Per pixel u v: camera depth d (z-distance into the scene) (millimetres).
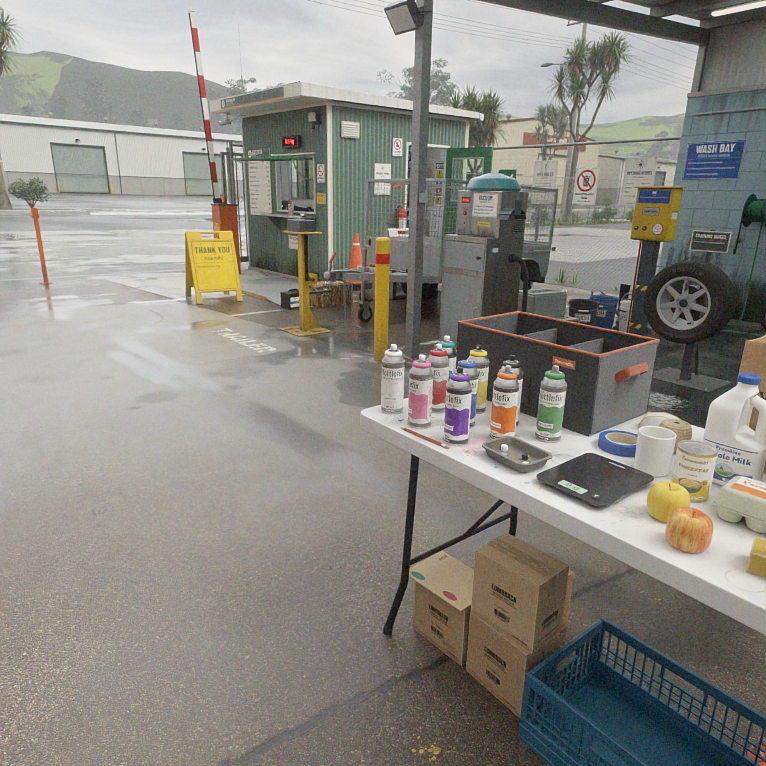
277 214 9098
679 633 1956
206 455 3157
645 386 1716
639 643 1624
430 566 1910
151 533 2444
